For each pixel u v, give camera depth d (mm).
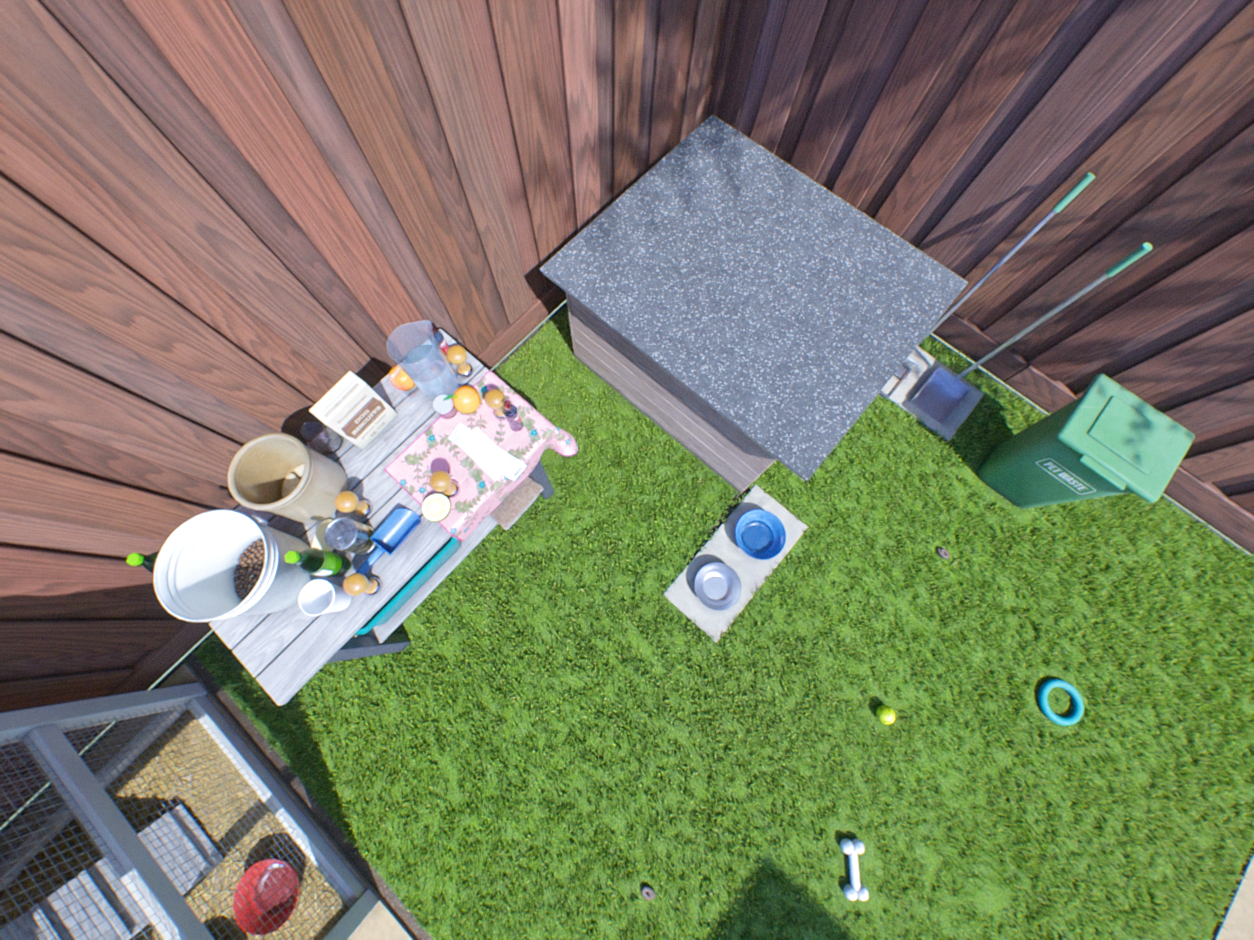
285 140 1066
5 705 1482
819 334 1681
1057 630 2039
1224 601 2076
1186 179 1455
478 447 1439
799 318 1698
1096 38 1373
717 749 1907
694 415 1917
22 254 870
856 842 1793
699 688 1967
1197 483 2075
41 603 1371
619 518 2155
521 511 1887
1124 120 1466
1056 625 2044
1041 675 1990
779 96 2098
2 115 764
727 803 1837
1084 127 1536
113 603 1567
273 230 1190
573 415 2288
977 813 1837
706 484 2201
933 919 1746
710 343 1668
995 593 2078
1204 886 1792
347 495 1281
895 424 2288
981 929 1752
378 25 1075
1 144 782
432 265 1635
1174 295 1675
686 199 1836
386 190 1328
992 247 1977
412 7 1084
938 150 1842
